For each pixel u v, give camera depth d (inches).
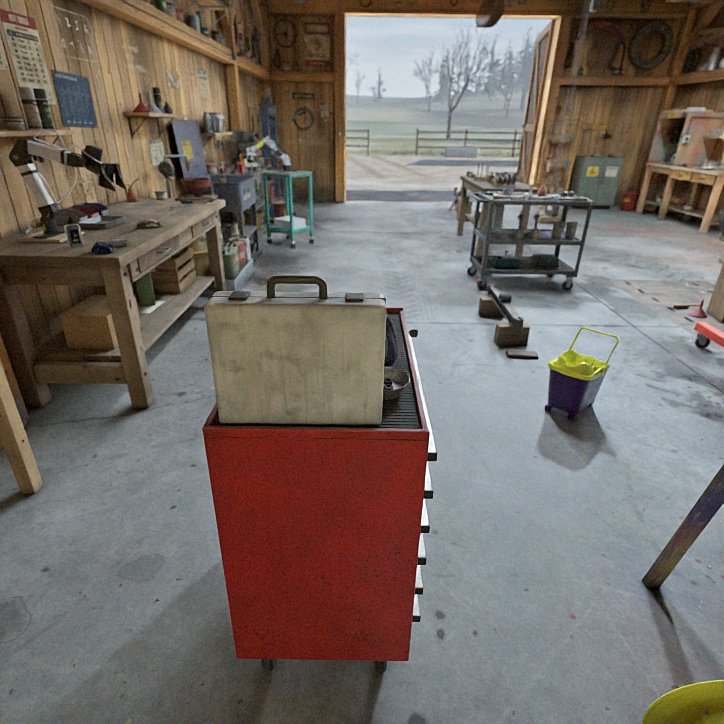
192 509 77.73
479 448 93.53
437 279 195.52
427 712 51.58
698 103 324.11
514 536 73.66
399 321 61.32
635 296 179.44
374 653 50.37
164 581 65.60
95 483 82.99
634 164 374.51
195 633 59.06
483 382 117.60
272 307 35.03
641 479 86.13
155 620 60.52
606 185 358.10
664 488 84.10
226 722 50.47
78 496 80.10
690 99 332.03
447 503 79.81
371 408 38.80
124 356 99.05
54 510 77.20
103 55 136.14
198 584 65.24
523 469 88.04
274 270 203.74
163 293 140.46
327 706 51.94
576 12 326.17
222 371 37.19
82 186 126.84
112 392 110.63
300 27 337.21
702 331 134.36
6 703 51.97
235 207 191.71
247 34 274.13
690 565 69.47
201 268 171.21
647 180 342.30
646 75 348.72
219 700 52.35
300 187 383.22
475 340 140.54
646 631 60.29
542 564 69.08
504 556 70.22
